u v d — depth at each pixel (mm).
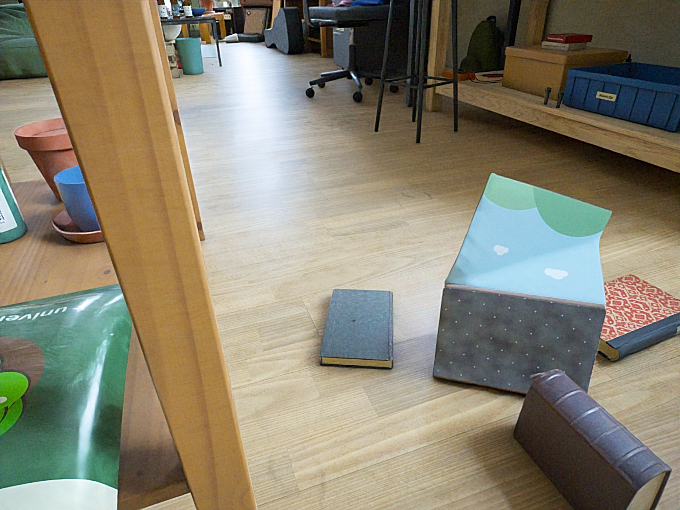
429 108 2225
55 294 565
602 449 465
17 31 3684
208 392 290
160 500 343
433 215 1192
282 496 532
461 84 1949
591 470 476
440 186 1368
